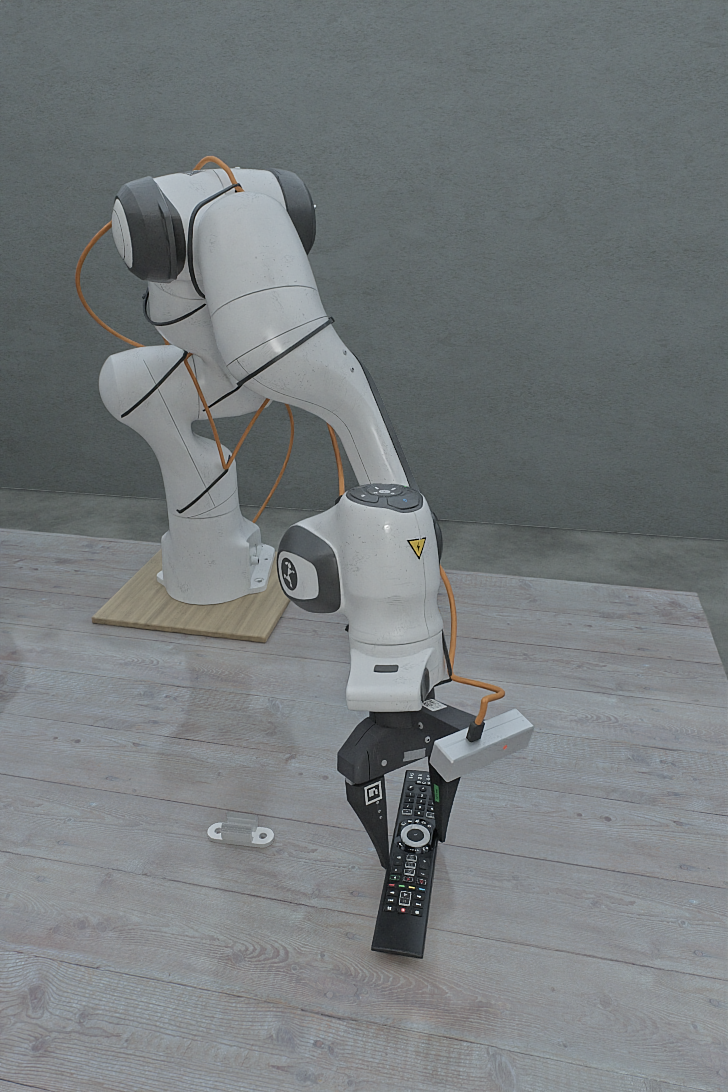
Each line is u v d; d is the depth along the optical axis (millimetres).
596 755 932
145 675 1082
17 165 3125
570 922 726
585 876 773
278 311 730
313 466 3440
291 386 763
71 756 933
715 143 2655
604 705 1019
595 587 1305
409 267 3010
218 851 803
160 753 938
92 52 2898
